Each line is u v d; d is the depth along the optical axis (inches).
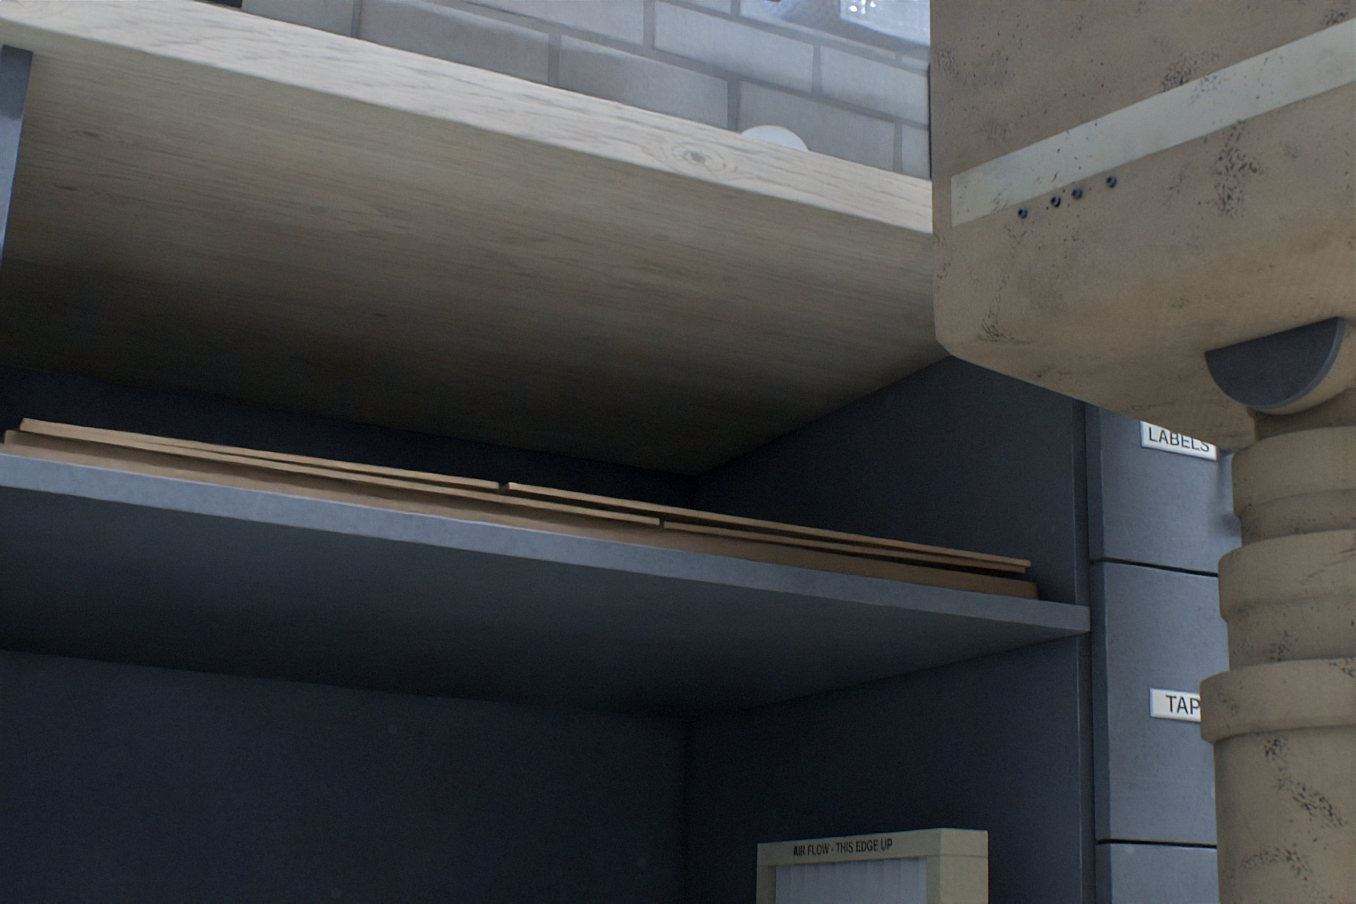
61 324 59.08
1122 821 49.41
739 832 67.27
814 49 84.69
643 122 46.19
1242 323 39.25
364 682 65.01
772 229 49.65
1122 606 51.14
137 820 61.96
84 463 40.70
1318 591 37.72
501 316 57.15
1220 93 36.72
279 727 64.99
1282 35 35.80
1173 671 51.45
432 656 58.59
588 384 63.68
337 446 68.47
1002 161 41.23
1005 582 51.94
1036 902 50.89
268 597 49.61
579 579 45.71
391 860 65.71
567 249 51.54
